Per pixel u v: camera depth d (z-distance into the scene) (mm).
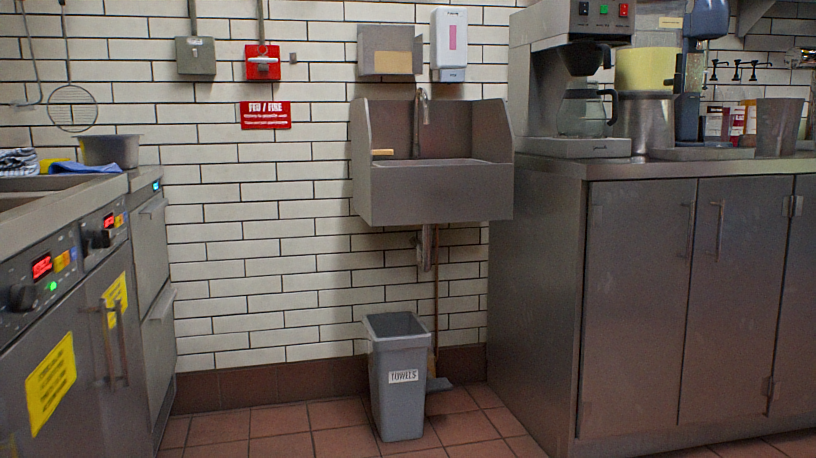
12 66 1763
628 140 1729
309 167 2025
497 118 1871
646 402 1687
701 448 1838
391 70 1926
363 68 1890
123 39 1823
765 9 2178
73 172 1457
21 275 798
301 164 2017
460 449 1850
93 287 1115
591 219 1536
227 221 1997
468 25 2067
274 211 2024
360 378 2212
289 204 2032
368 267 2140
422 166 1716
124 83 1844
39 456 818
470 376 2319
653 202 1572
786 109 1691
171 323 1947
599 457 1767
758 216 1660
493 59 2108
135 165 1789
